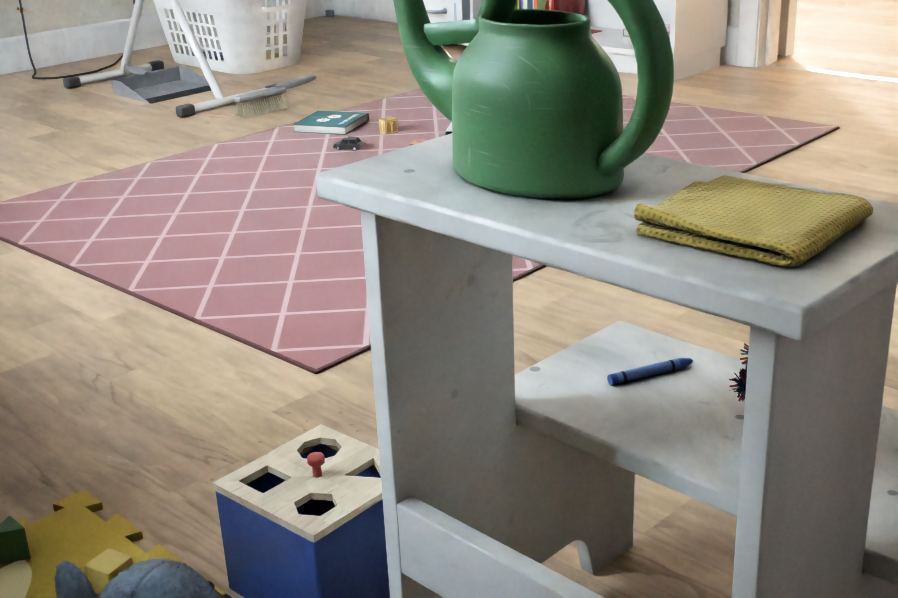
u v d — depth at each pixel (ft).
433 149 2.900
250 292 6.357
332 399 5.168
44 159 9.274
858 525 2.539
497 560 2.808
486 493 3.333
